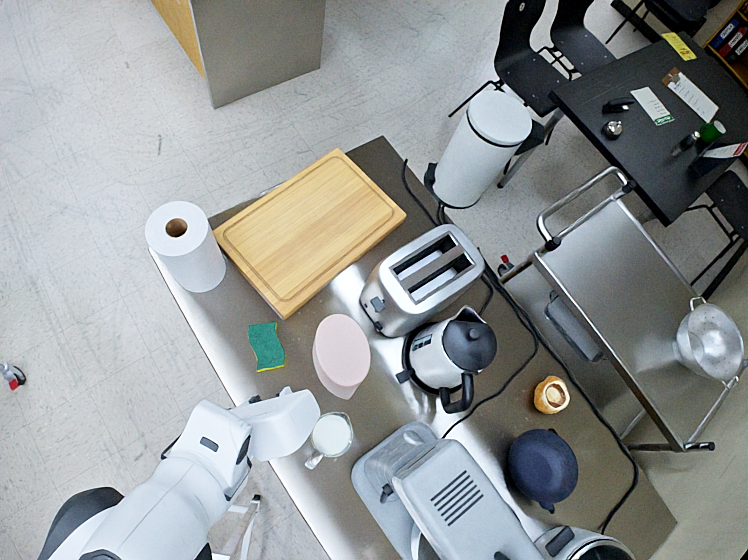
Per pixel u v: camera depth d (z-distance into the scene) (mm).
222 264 981
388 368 996
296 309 1001
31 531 1422
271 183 2183
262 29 2028
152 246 783
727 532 781
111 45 2387
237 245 1009
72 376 1681
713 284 2362
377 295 909
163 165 2126
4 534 1388
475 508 598
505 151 1829
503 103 1832
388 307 891
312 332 1000
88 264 1872
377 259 1100
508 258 2233
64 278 1829
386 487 753
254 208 1053
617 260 1290
